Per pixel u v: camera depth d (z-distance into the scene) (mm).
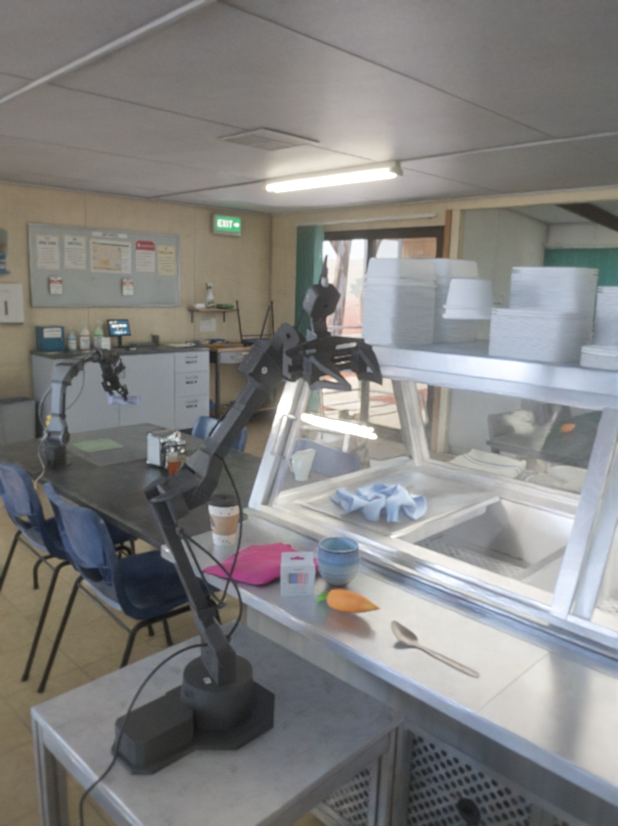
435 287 1668
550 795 1206
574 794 1170
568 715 964
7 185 5402
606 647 1114
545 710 976
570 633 1159
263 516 1719
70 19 2044
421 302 1638
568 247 6799
